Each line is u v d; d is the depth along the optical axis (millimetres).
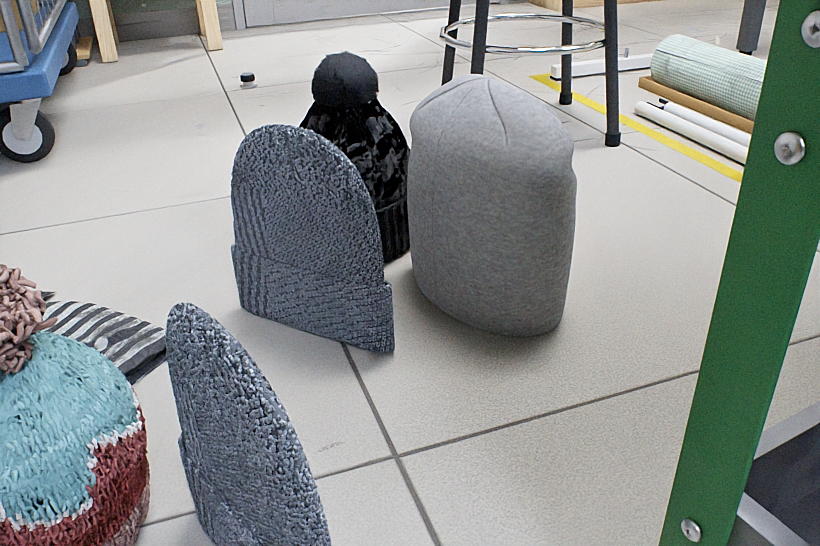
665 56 1425
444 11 2359
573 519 522
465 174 661
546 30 2045
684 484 344
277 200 677
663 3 2393
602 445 587
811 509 428
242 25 2190
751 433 297
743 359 291
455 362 693
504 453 583
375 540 510
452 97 685
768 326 275
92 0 1794
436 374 678
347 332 709
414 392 656
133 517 482
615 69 1138
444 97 693
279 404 338
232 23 2178
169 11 2101
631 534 508
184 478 568
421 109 724
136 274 862
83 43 1952
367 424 618
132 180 1129
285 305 738
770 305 272
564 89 1392
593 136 1244
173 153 1233
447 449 590
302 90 1559
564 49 1083
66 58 1734
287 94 1535
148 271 867
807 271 255
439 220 706
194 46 2001
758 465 381
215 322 362
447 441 599
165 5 2092
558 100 1439
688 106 1371
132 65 1827
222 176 1132
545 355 698
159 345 699
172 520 531
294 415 631
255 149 661
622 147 1192
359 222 641
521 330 716
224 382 361
